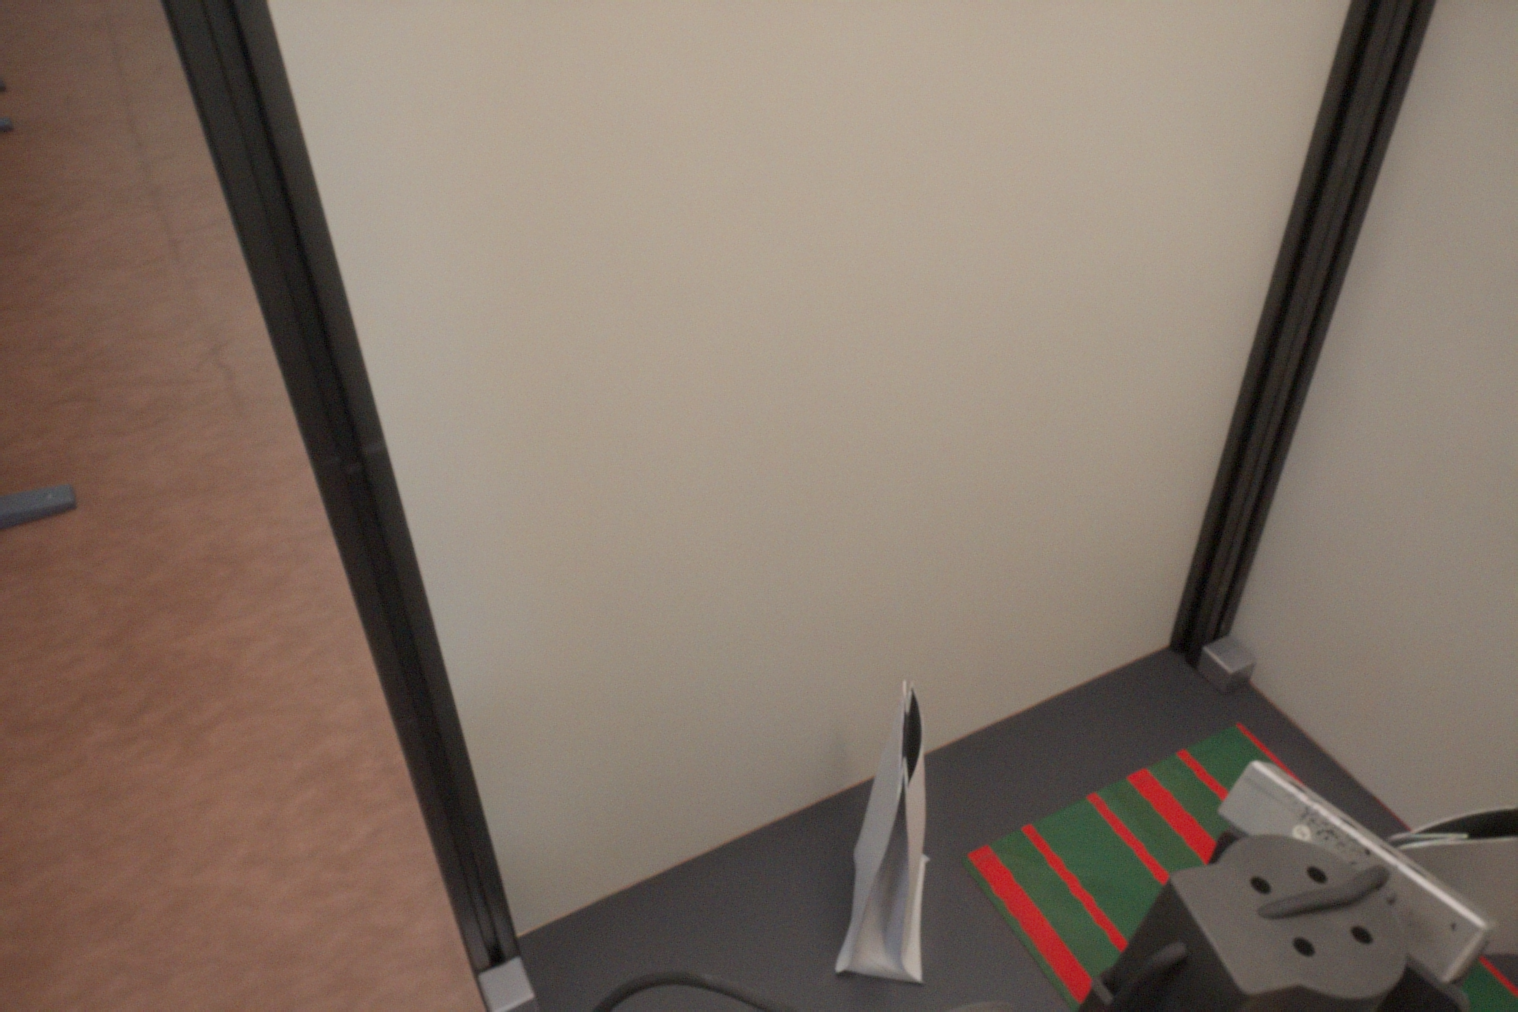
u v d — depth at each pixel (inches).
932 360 27.25
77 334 110.73
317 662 81.19
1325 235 29.18
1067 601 35.39
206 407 102.28
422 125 19.15
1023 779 35.82
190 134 140.97
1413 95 27.42
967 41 22.86
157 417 101.38
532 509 24.50
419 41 18.42
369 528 21.86
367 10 17.85
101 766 75.31
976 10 22.56
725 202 22.46
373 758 75.32
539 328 22.19
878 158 23.45
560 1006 31.02
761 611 29.49
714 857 34.09
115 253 121.29
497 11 18.69
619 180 21.23
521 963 30.77
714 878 33.61
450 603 24.93
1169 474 34.04
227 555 88.98
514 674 26.92
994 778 35.86
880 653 32.68
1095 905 32.77
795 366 25.51
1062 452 31.29
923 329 26.58
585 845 31.61
